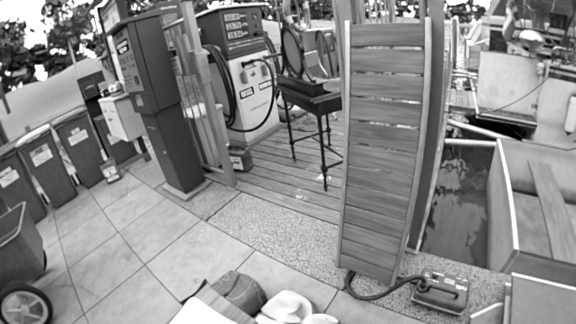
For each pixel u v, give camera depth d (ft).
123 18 5.897
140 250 5.255
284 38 5.525
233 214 6.041
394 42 2.687
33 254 3.297
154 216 6.390
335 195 6.073
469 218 6.189
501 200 4.913
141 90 5.424
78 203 7.625
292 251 4.760
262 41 8.767
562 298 1.981
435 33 2.482
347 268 4.102
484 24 16.761
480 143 7.498
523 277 2.609
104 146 10.075
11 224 3.748
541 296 2.195
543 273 2.879
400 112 2.906
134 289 4.246
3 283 2.672
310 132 9.613
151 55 5.237
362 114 3.226
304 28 11.404
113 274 4.611
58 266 4.815
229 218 5.928
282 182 6.964
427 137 3.173
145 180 8.353
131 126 7.126
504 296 2.732
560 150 5.168
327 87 5.657
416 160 2.931
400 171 3.111
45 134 6.647
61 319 3.428
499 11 13.218
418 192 3.642
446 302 2.859
